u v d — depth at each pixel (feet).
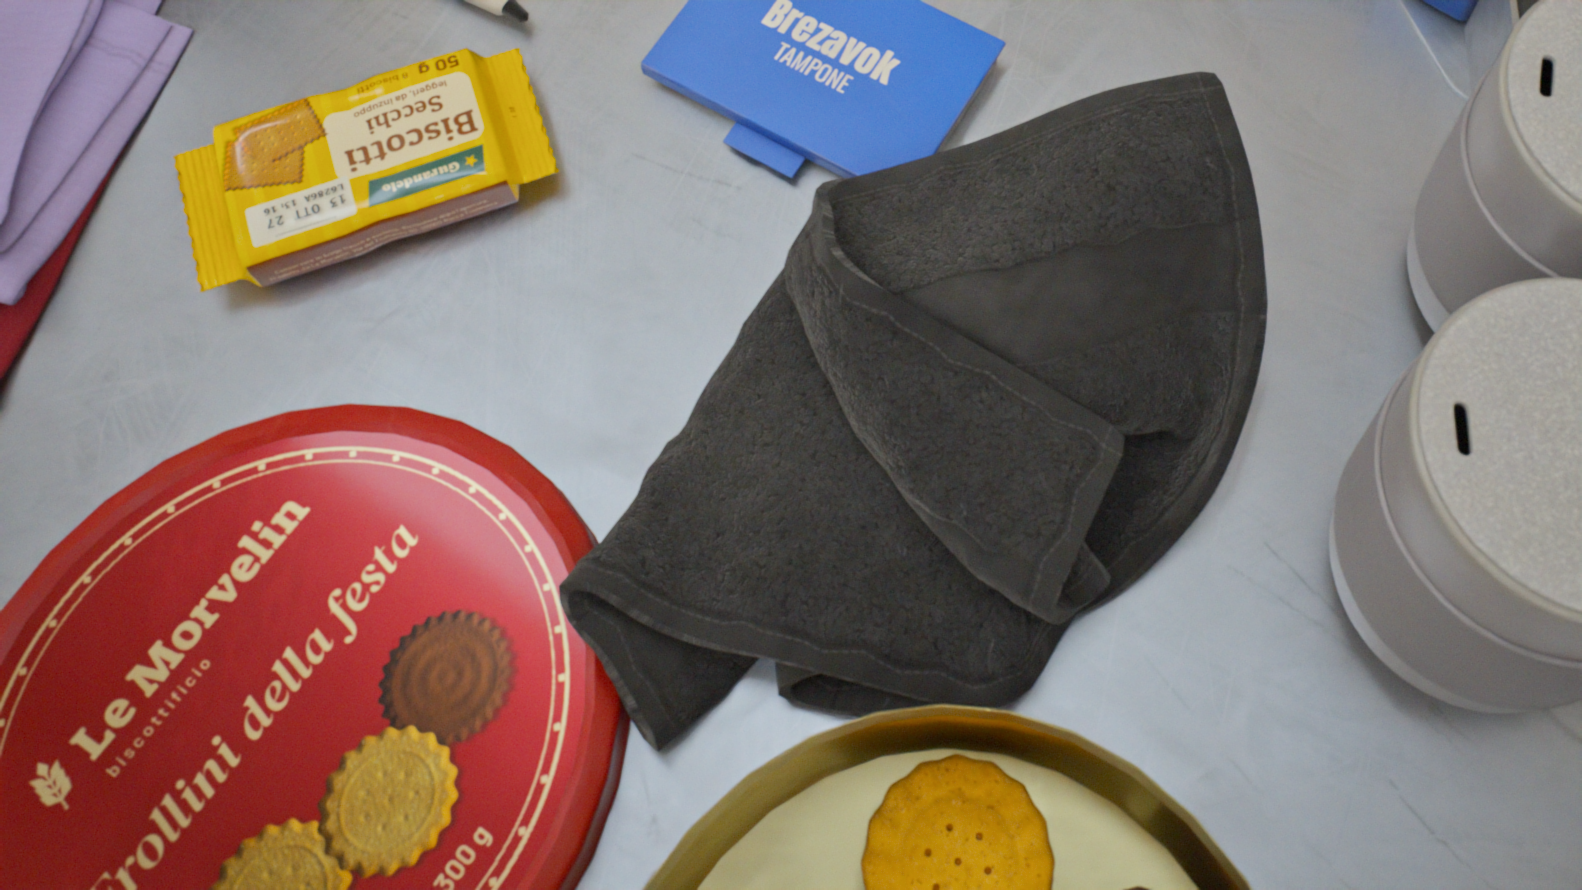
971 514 1.706
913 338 1.734
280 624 1.747
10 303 1.935
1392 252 1.997
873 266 1.822
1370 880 1.682
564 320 1.960
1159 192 1.795
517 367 1.934
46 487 1.877
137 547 1.787
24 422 1.912
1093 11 2.161
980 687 1.719
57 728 1.706
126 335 1.959
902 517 1.772
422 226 1.979
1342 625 1.793
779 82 2.060
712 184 2.044
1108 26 2.150
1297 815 1.708
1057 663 1.775
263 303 1.975
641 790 1.722
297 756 1.688
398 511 1.799
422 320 1.962
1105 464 1.742
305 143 1.979
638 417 1.904
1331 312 1.960
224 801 1.671
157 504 1.807
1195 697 1.759
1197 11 2.160
